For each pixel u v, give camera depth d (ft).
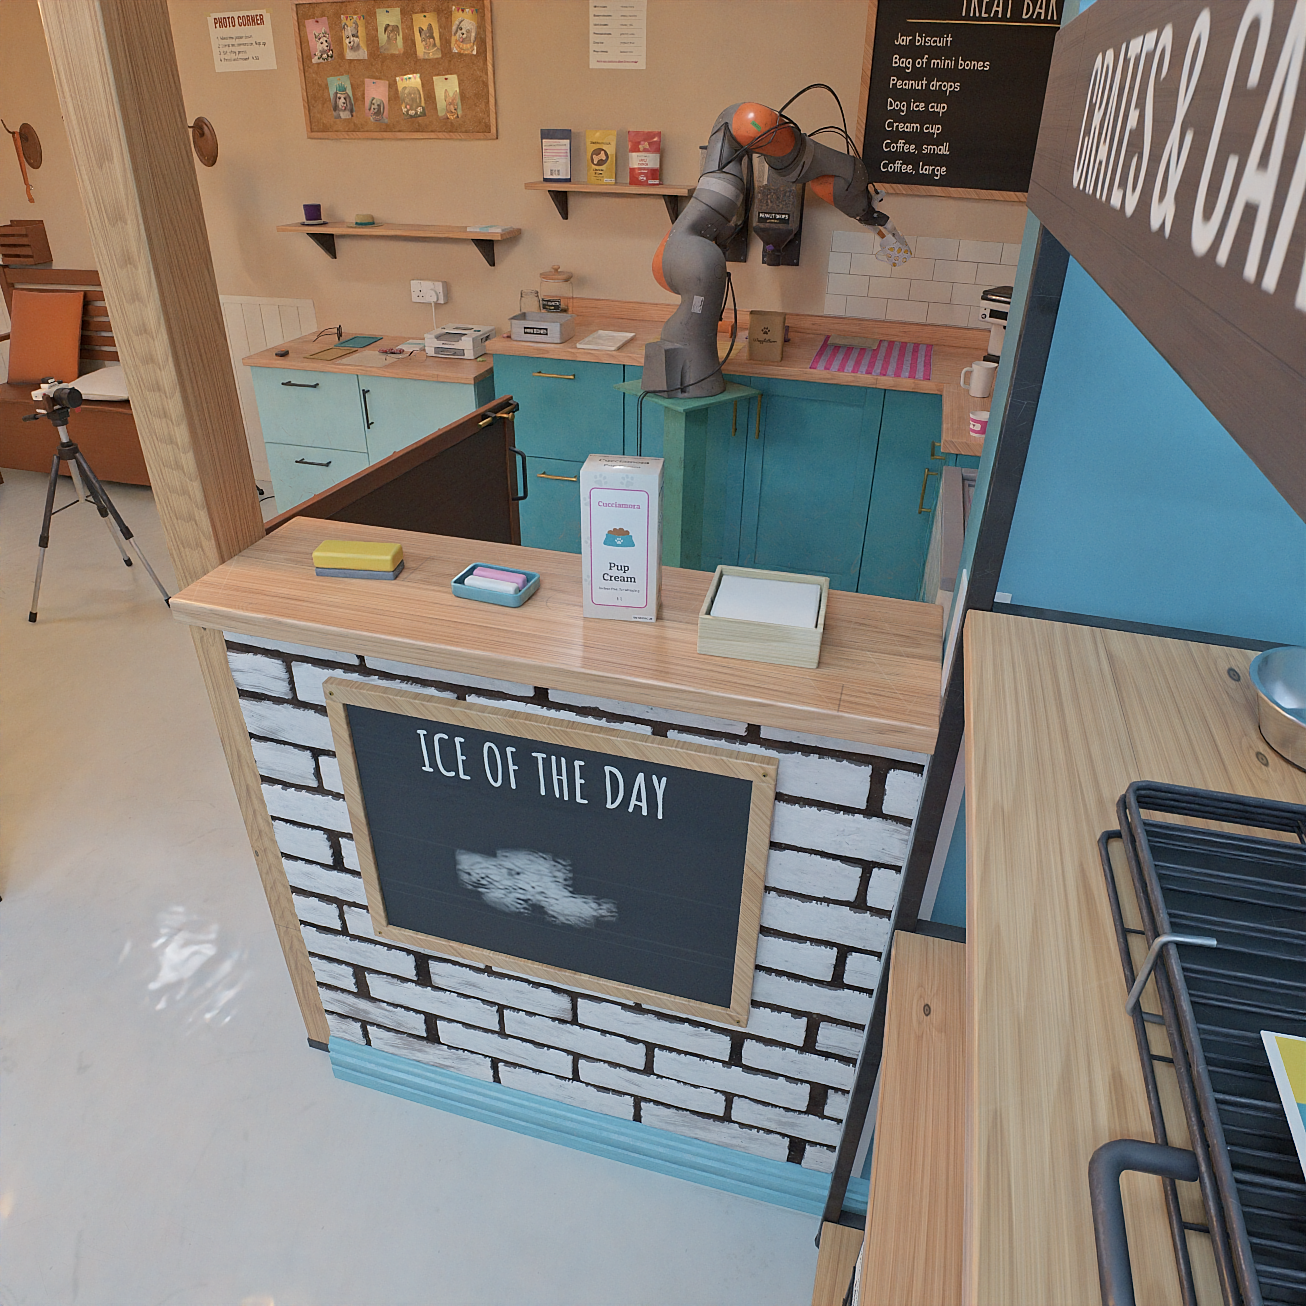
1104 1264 1.111
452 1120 5.617
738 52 10.126
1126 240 1.076
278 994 6.382
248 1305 4.646
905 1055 3.128
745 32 10.006
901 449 10.122
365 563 3.952
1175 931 1.614
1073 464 2.804
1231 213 0.699
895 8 9.475
